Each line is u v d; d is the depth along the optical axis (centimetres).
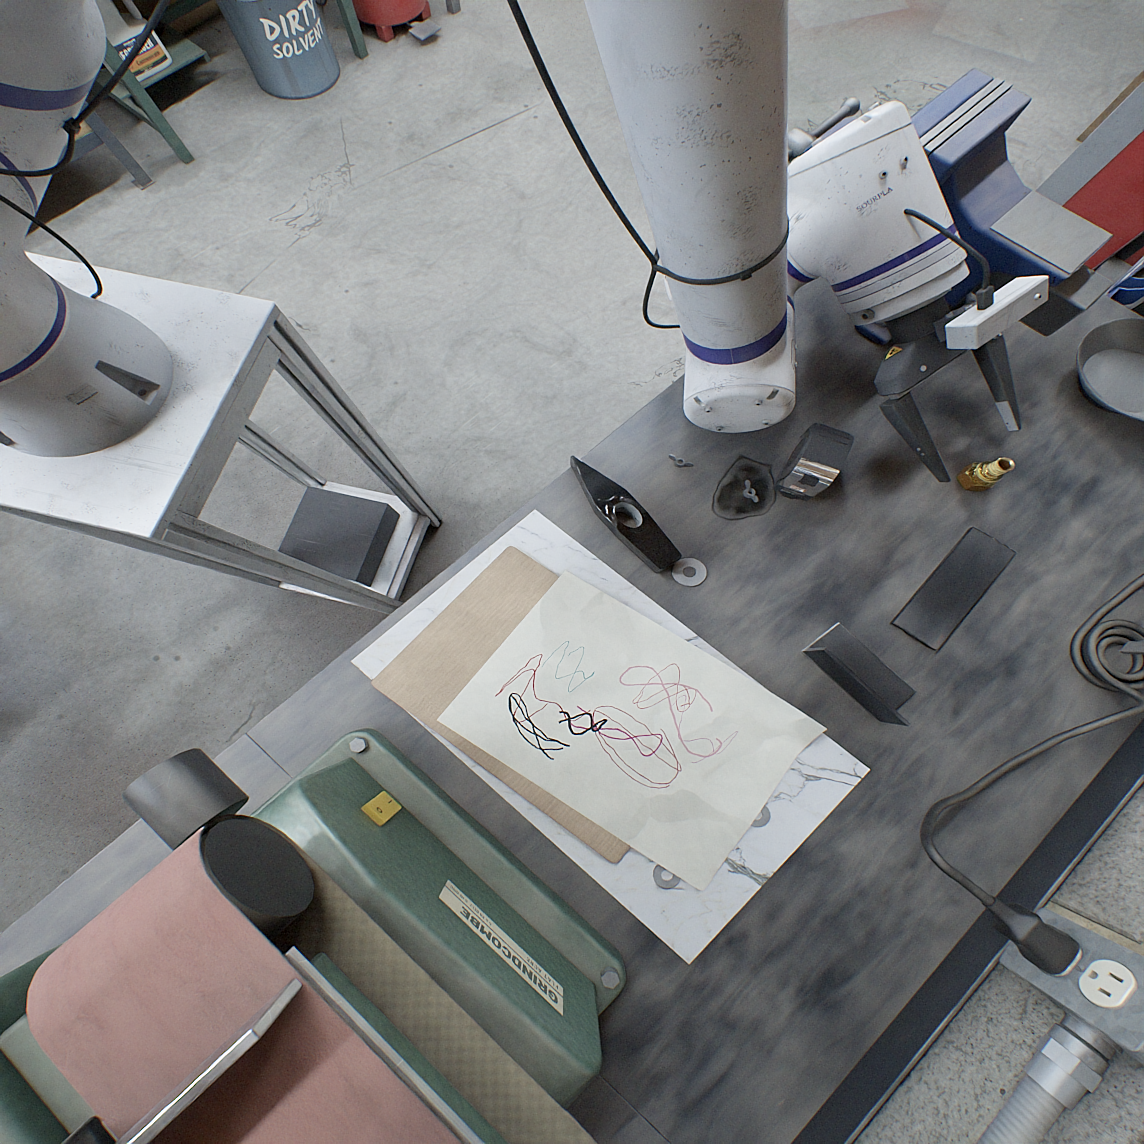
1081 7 206.4
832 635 57.4
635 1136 47.1
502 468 158.9
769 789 53.7
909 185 45.2
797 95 195.2
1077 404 64.8
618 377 166.5
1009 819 53.4
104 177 185.5
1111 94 195.5
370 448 98.2
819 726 53.2
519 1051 35.7
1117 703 56.2
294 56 181.7
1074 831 51.2
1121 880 46.2
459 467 159.0
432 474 158.4
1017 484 62.2
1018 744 55.2
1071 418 64.3
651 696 55.7
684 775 53.8
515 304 173.0
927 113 52.1
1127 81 197.1
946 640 57.8
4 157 43.9
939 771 54.5
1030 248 54.4
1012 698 56.3
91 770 138.1
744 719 55.2
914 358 52.4
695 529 60.8
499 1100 31.7
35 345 48.4
